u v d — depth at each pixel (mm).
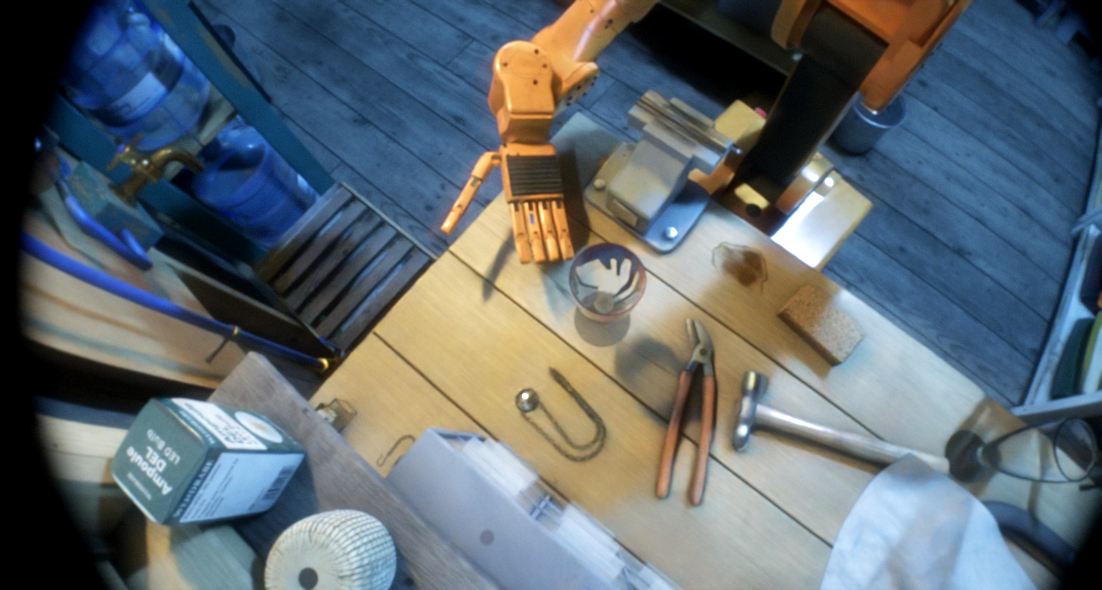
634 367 687
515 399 672
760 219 1515
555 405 671
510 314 713
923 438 651
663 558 608
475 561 373
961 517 596
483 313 714
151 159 656
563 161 796
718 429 660
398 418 666
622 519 624
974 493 624
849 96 774
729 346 697
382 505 364
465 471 395
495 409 669
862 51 669
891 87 657
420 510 385
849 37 671
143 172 648
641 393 676
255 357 402
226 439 289
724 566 604
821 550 607
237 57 1705
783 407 668
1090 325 1418
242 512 324
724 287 725
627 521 623
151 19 905
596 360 691
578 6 669
